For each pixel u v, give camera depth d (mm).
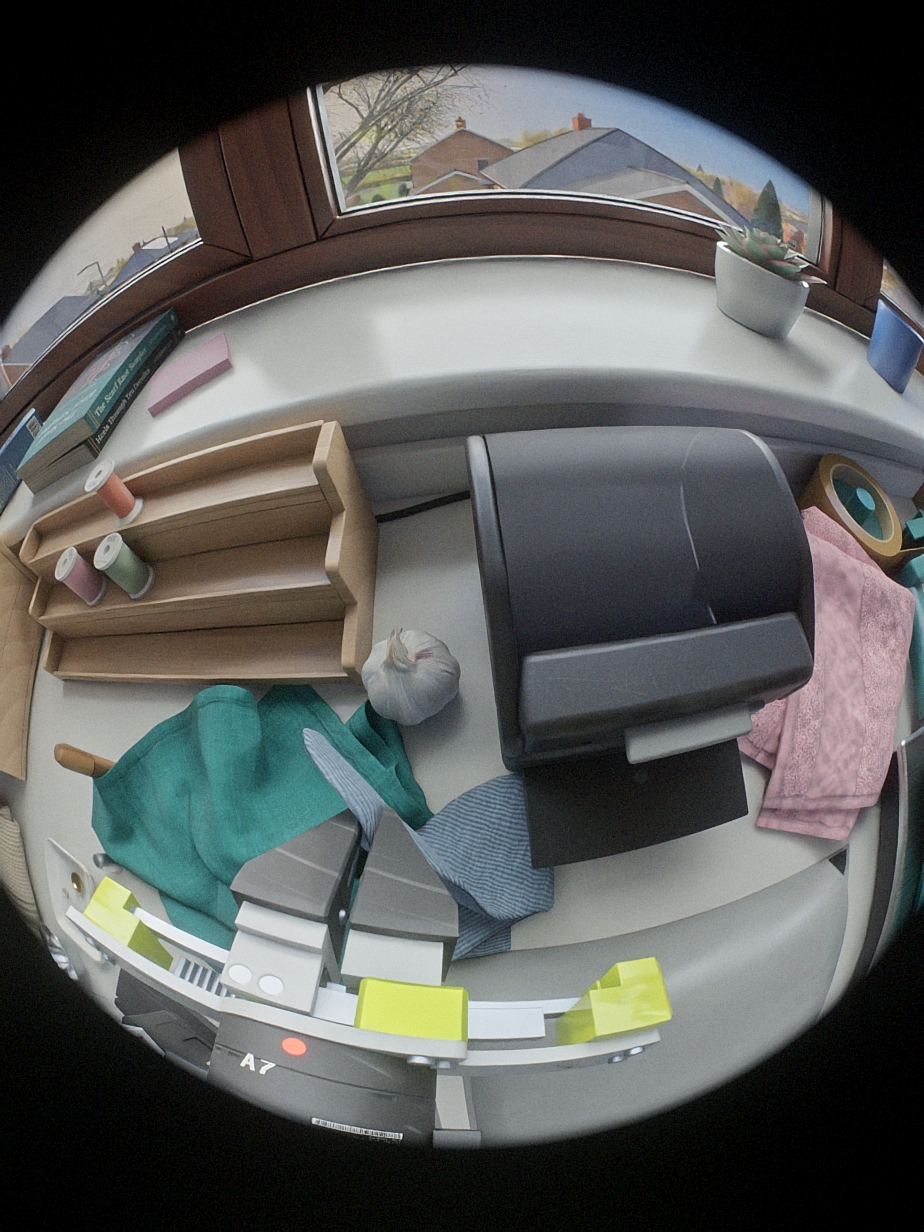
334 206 267
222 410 236
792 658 129
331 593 235
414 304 277
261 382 245
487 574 136
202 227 234
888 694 179
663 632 141
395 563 295
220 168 168
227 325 321
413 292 290
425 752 237
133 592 236
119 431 258
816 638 210
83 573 225
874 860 154
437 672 220
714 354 229
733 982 113
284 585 229
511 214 282
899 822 136
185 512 217
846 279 232
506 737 140
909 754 150
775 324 231
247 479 228
